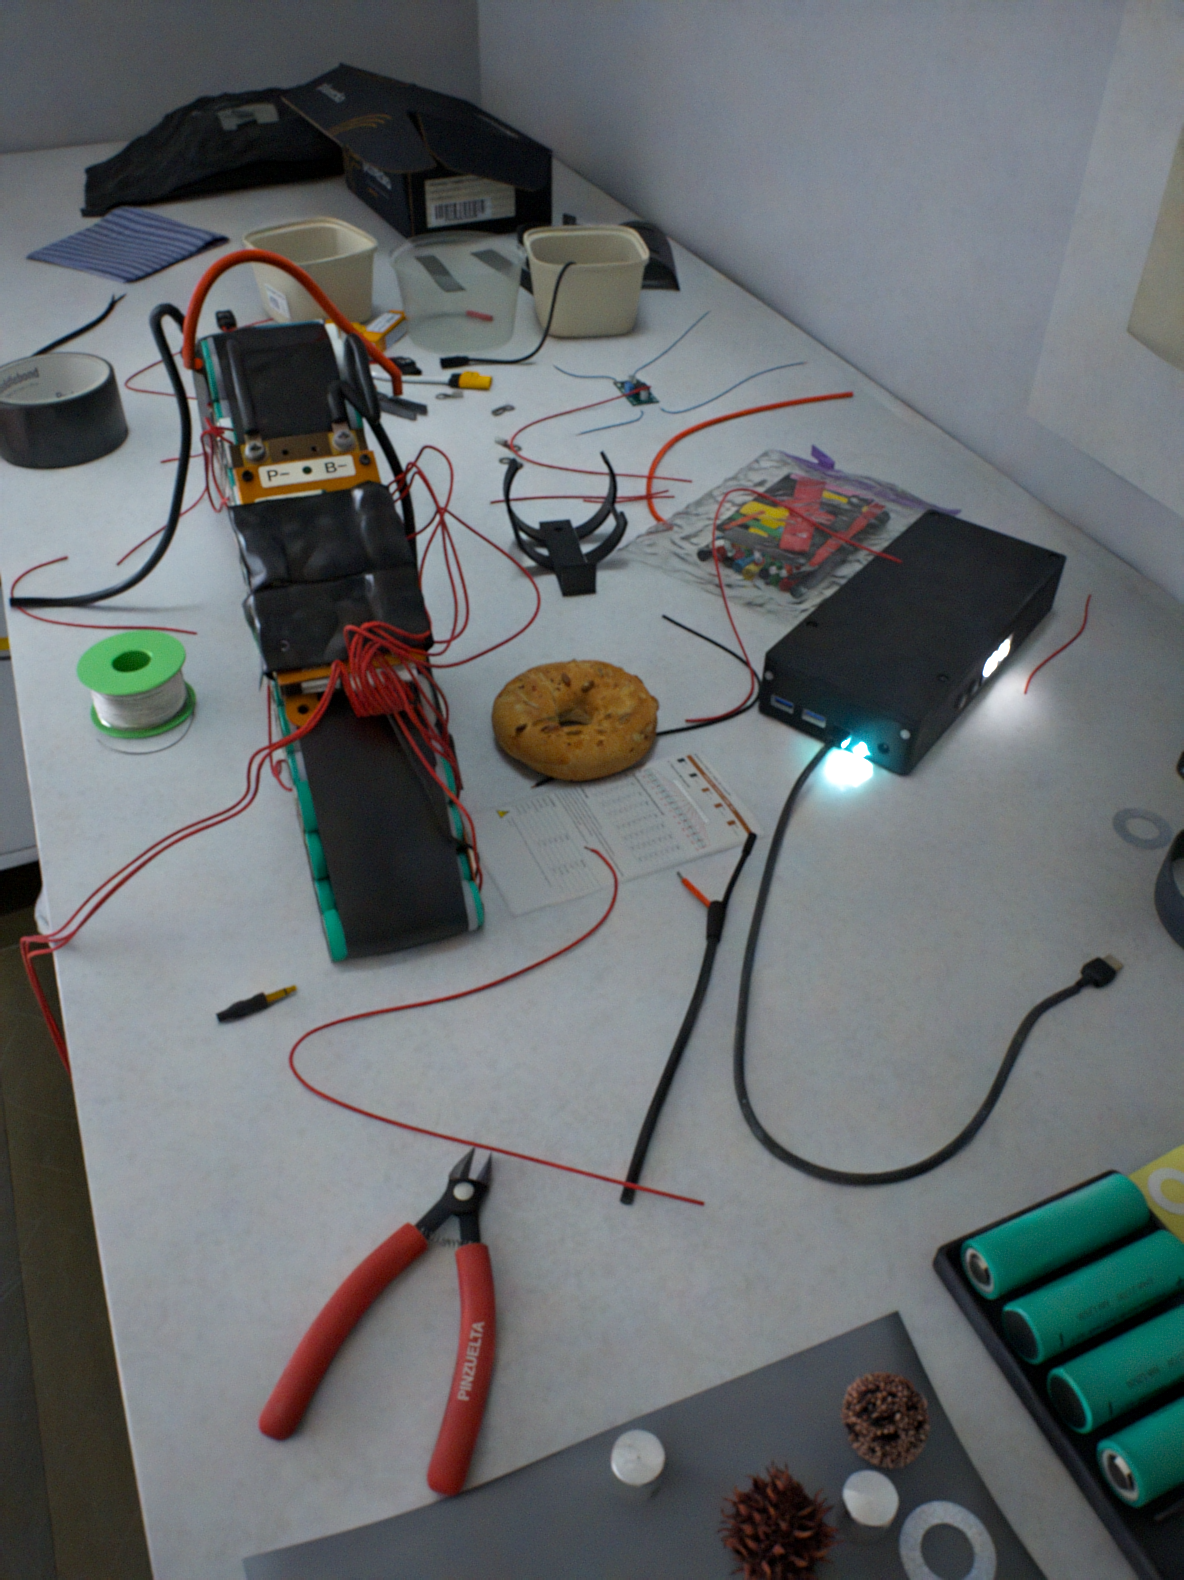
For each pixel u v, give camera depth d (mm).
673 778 661
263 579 559
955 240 915
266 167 1400
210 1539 386
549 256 1132
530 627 765
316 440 609
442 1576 378
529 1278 454
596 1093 514
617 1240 466
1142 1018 547
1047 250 834
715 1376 428
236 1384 422
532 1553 384
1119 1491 394
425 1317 442
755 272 1184
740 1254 462
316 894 573
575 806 643
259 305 1152
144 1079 515
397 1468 403
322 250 1146
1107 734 697
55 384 953
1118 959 573
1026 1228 445
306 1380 414
